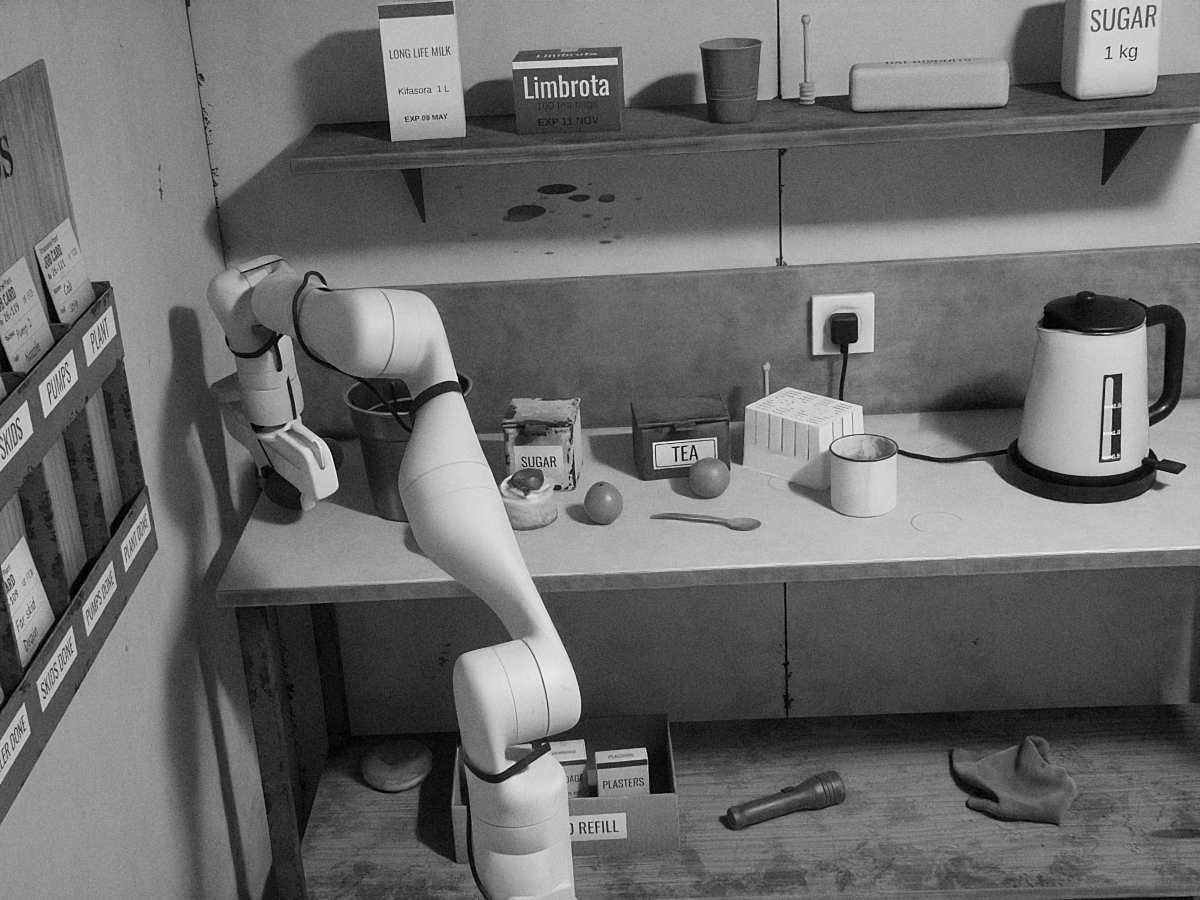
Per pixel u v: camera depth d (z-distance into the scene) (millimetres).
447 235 2301
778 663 2552
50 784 1573
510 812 1537
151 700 1892
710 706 2583
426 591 1988
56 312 1629
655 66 2209
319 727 2607
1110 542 1973
